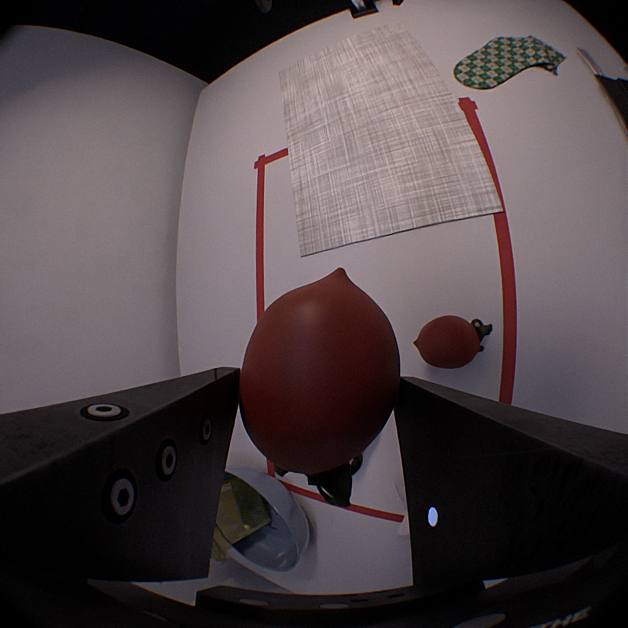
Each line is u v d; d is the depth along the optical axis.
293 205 0.405
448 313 0.292
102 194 0.443
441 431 0.057
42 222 0.327
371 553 0.341
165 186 0.588
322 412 0.068
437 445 0.058
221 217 0.499
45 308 0.351
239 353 0.477
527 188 0.224
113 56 0.331
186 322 0.570
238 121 0.479
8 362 0.268
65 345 0.389
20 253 0.291
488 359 0.266
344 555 0.370
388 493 0.331
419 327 0.312
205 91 0.568
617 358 0.163
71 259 0.399
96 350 0.452
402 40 0.271
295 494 0.423
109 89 0.372
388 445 0.334
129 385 0.515
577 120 0.152
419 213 0.302
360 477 0.356
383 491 0.336
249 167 0.458
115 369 0.489
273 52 0.428
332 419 0.068
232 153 0.485
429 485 0.057
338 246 0.365
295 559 0.364
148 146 0.523
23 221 0.286
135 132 0.480
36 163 0.278
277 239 0.423
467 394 0.062
